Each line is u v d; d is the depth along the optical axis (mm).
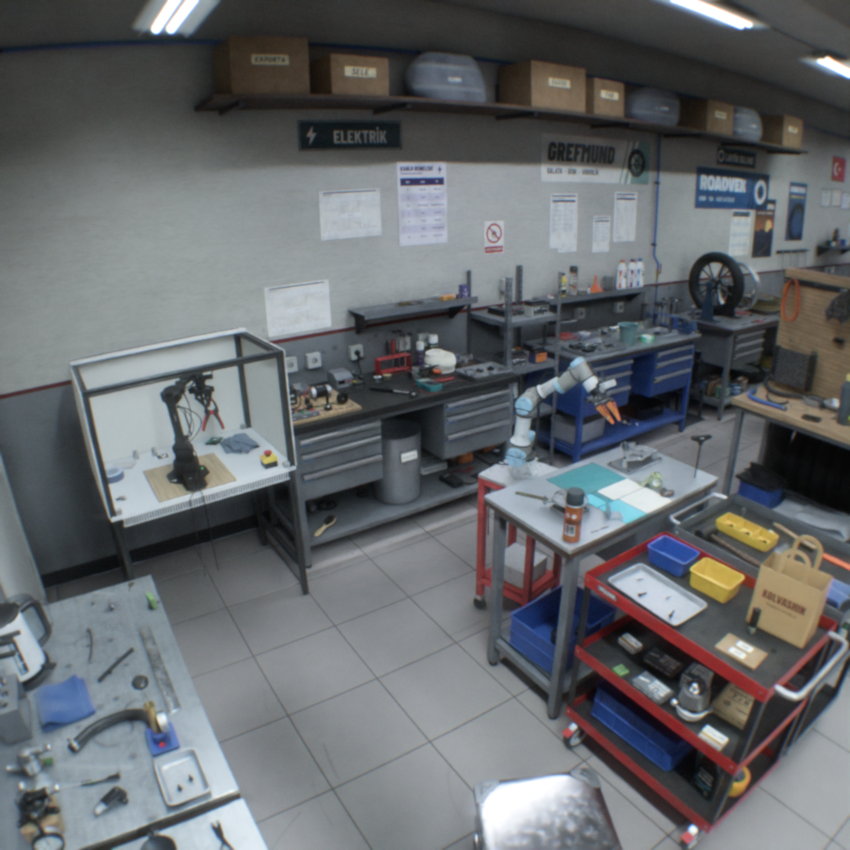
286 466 3052
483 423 3991
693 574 1989
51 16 2488
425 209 3979
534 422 5146
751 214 6036
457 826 2033
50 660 1624
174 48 2862
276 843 1968
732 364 5391
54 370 3073
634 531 2340
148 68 2831
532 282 4666
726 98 5284
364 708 2596
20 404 3022
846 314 3190
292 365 3805
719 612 1877
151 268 3194
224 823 1186
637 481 2579
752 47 4164
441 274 4209
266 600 3328
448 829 2023
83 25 2585
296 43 2843
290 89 2914
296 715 2557
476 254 4311
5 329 2870
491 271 4427
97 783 1257
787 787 2024
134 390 3141
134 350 2945
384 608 3254
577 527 2129
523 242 4500
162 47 2829
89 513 3409
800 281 3459
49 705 1441
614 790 2129
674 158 5120
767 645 1709
